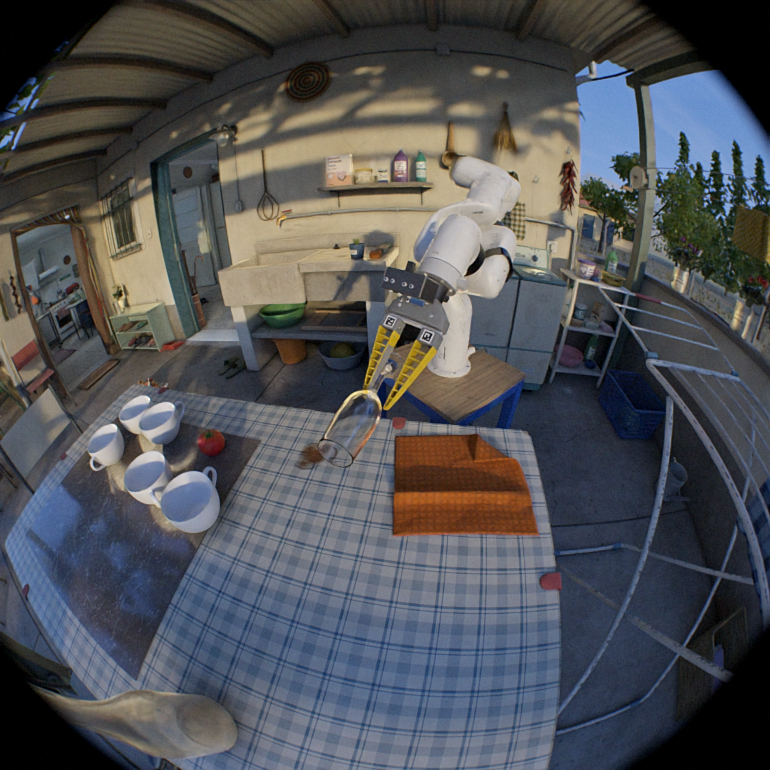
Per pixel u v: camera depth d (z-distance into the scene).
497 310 1.564
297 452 0.538
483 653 0.234
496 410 1.731
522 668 0.203
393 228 1.888
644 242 1.285
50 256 3.153
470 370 0.781
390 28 0.933
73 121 0.626
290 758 0.109
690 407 1.009
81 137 0.890
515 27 0.698
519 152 1.377
